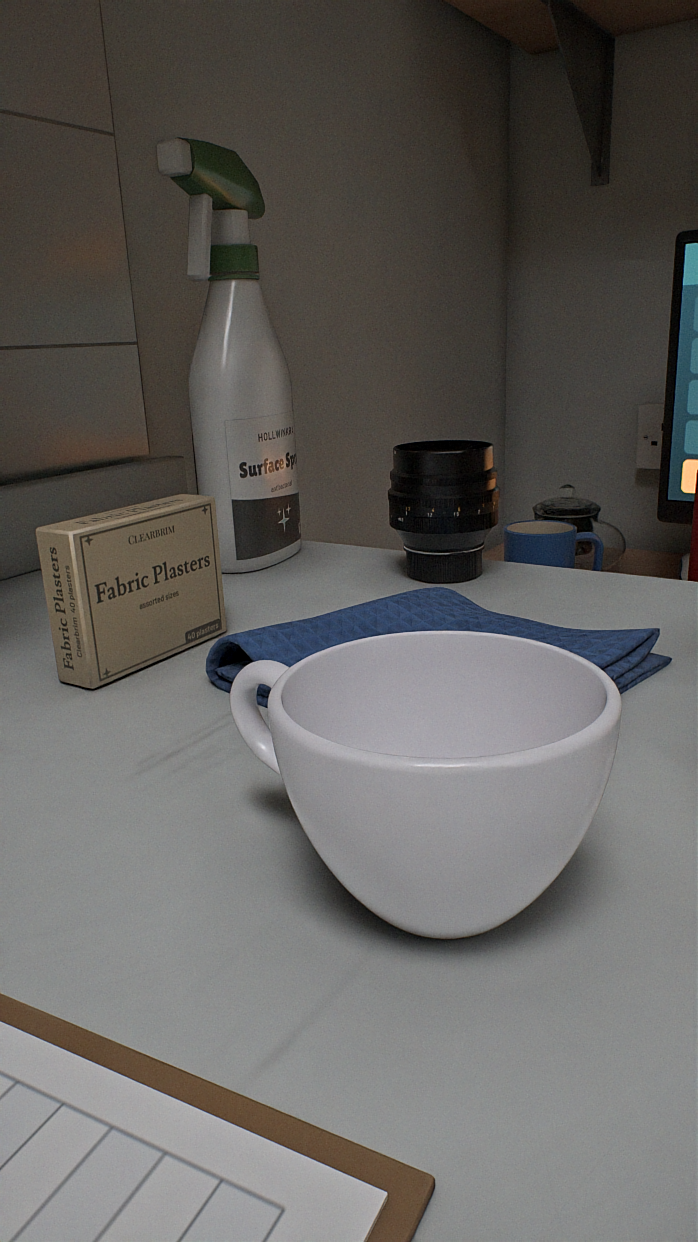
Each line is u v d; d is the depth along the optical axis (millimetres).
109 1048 186
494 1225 149
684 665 389
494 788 179
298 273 872
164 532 412
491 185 1194
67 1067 180
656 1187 154
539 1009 196
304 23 829
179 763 319
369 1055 185
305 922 229
